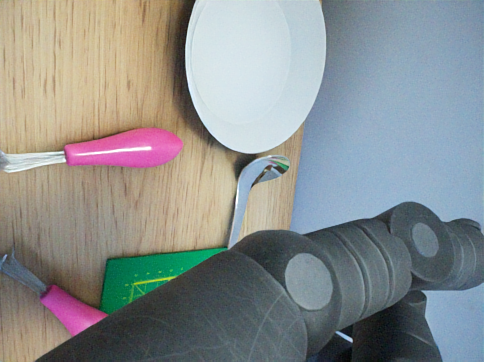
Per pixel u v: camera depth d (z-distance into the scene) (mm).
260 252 89
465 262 117
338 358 153
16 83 216
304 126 413
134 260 291
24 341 254
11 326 247
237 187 346
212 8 280
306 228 424
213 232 342
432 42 315
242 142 310
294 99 346
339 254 97
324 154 398
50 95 229
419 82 326
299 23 330
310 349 87
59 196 247
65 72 231
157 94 274
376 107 354
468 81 299
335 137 387
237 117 321
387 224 109
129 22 249
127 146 246
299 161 422
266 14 314
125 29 248
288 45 339
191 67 272
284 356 74
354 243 101
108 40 243
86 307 260
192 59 280
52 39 222
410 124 334
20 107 220
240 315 73
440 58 312
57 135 237
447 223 124
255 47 315
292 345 76
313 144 407
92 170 257
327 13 381
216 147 321
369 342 106
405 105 336
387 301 104
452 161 313
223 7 286
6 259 235
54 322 265
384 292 100
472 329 314
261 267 84
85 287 274
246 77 317
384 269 100
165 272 313
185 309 72
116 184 270
